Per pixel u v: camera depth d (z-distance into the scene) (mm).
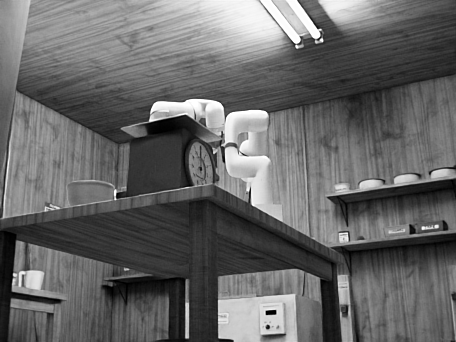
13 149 4674
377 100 4875
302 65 4494
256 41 4168
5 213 4503
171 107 2592
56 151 5104
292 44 4212
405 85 4806
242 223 2002
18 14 320
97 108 5133
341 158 4873
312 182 4925
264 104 5113
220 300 4271
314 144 5009
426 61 4463
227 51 4288
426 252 4391
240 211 1935
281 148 5131
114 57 4339
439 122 4608
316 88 4849
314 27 3839
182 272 2970
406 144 4673
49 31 4005
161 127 2091
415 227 4473
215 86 4790
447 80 4670
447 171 4278
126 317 5337
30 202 4746
